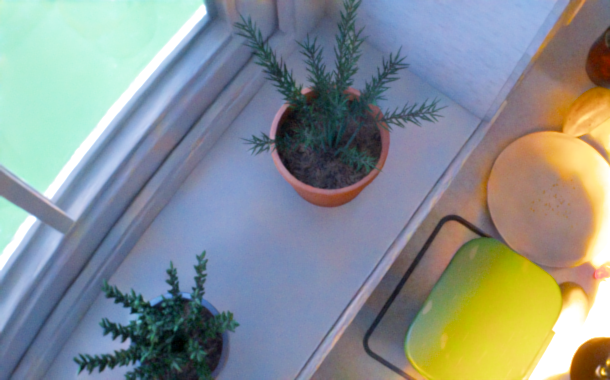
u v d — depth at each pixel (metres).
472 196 0.930
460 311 0.731
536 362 0.733
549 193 0.938
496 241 0.752
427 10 0.602
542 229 0.926
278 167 0.586
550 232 0.926
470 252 0.746
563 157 0.950
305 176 0.604
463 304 0.733
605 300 0.922
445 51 0.649
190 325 0.514
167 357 0.502
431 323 0.724
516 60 0.586
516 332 0.733
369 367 0.865
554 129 0.967
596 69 0.946
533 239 0.918
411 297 0.891
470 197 0.929
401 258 0.900
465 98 0.709
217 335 0.580
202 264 0.511
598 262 0.933
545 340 0.737
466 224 0.796
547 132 0.945
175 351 0.524
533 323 0.738
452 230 0.916
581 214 0.938
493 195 0.917
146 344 0.506
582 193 0.945
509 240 0.905
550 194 0.938
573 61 0.997
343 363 0.862
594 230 0.931
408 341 0.717
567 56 0.997
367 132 0.620
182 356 0.507
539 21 0.516
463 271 0.740
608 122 0.982
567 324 0.857
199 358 0.479
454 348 0.721
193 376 0.569
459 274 0.739
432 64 0.688
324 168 0.607
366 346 0.751
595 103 0.917
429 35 0.640
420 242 0.908
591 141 0.971
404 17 0.637
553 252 0.916
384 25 0.675
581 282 0.924
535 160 0.945
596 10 1.024
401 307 0.886
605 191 0.944
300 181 0.603
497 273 0.744
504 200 0.924
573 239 0.927
